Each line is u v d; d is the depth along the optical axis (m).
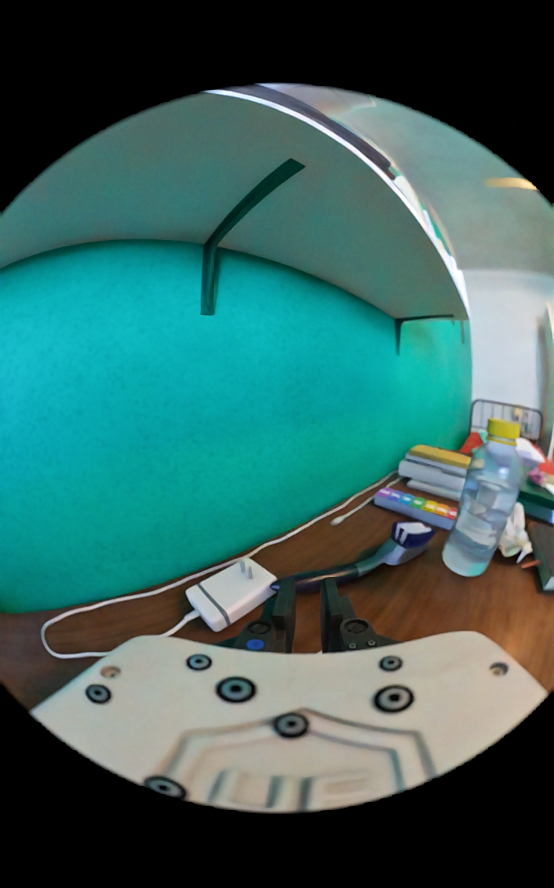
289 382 0.353
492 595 0.159
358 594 0.231
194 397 0.266
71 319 0.146
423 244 0.176
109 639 0.139
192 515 0.293
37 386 0.139
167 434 0.253
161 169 0.059
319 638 0.178
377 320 0.487
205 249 0.214
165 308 0.215
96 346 0.177
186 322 0.236
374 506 0.437
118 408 0.210
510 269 1.165
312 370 0.379
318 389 0.397
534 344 1.358
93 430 0.195
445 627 0.150
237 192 0.119
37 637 0.080
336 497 0.499
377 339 0.497
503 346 1.783
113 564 0.225
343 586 0.248
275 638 0.065
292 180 0.104
